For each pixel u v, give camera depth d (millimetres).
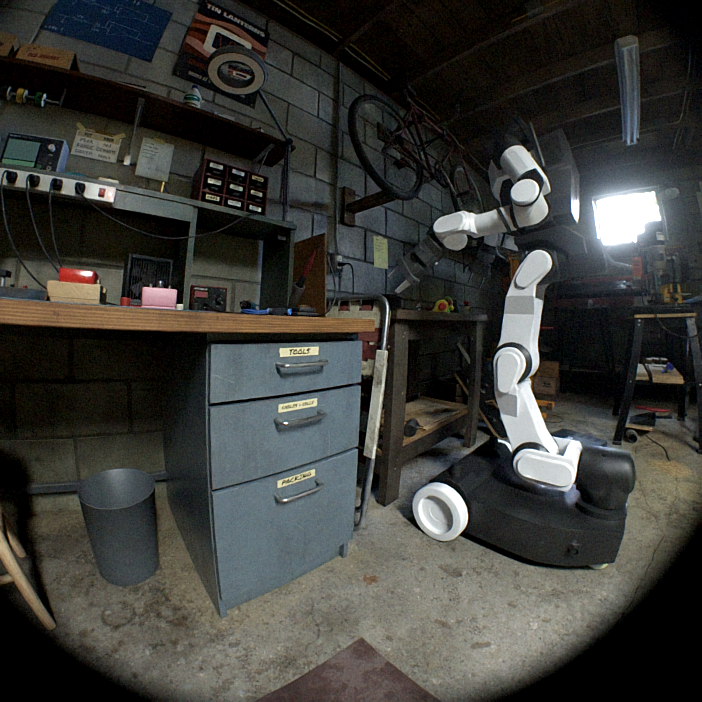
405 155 2102
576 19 1147
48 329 730
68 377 802
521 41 1450
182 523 729
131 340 900
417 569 667
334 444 706
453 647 395
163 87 1026
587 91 1701
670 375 1089
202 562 569
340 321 696
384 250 1870
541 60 1558
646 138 1972
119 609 430
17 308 308
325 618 509
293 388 639
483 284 2967
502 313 3367
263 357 597
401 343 1092
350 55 1812
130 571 521
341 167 1668
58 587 421
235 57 621
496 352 931
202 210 918
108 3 828
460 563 669
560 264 791
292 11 1390
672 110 1500
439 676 328
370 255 1783
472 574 616
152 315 437
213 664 353
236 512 526
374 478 1236
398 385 1071
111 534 514
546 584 512
